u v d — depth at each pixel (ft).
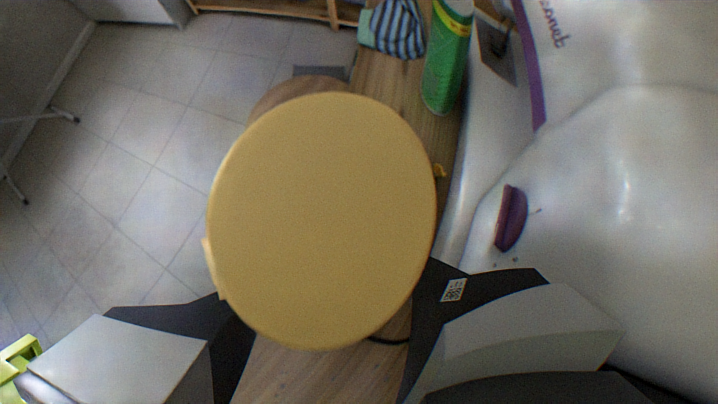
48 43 6.792
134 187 4.442
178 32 5.079
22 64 6.662
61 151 6.100
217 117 3.871
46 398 0.175
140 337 0.213
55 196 5.646
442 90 0.424
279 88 2.012
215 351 0.184
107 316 0.273
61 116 6.623
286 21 3.496
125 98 5.406
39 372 0.202
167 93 4.726
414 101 0.620
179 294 3.204
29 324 4.641
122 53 6.012
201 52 4.518
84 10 6.642
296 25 3.350
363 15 0.867
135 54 5.705
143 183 4.354
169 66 4.926
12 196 6.666
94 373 0.186
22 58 6.614
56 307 4.432
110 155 5.088
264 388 0.679
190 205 3.649
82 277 4.367
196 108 4.194
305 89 1.835
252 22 3.956
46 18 6.559
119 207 4.482
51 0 6.465
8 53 6.420
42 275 4.972
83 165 5.465
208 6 4.477
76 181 5.416
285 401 0.589
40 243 5.370
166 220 3.811
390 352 0.360
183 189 3.825
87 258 4.472
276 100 2.001
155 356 0.184
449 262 0.232
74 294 4.317
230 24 4.269
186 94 4.432
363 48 0.864
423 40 0.567
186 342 0.186
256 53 3.737
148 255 3.766
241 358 0.216
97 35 6.982
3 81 6.581
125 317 0.261
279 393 0.626
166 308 0.260
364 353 0.459
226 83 3.958
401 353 0.307
